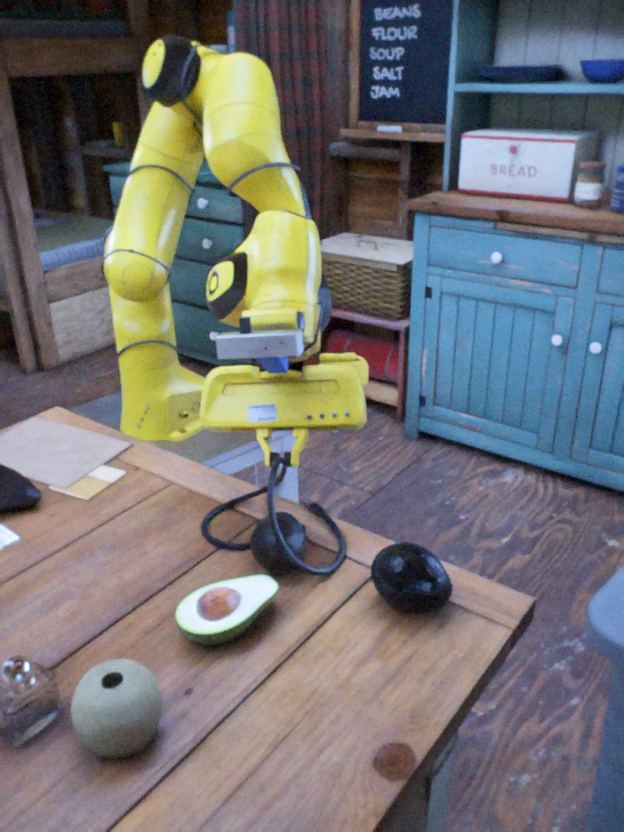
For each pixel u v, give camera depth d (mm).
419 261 2424
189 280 3152
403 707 678
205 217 2959
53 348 3370
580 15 2283
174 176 1228
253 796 599
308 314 875
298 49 2674
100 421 1490
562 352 2241
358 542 906
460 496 2367
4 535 926
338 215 3200
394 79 2730
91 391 3159
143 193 1231
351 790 603
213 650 747
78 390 3171
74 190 4350
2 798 602
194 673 720
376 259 2614
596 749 1508
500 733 1548
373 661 729
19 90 4315
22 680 633
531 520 2240
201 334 3234
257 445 1412
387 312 2700
